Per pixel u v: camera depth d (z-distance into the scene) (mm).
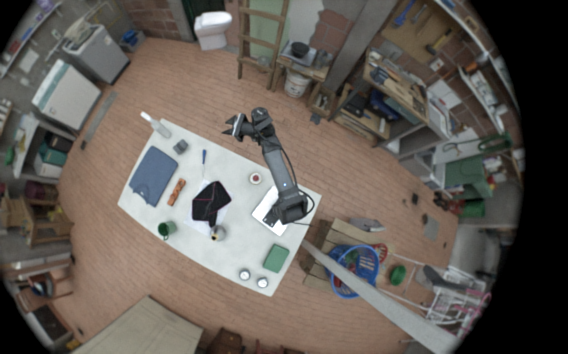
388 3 614
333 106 1900
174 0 1388
